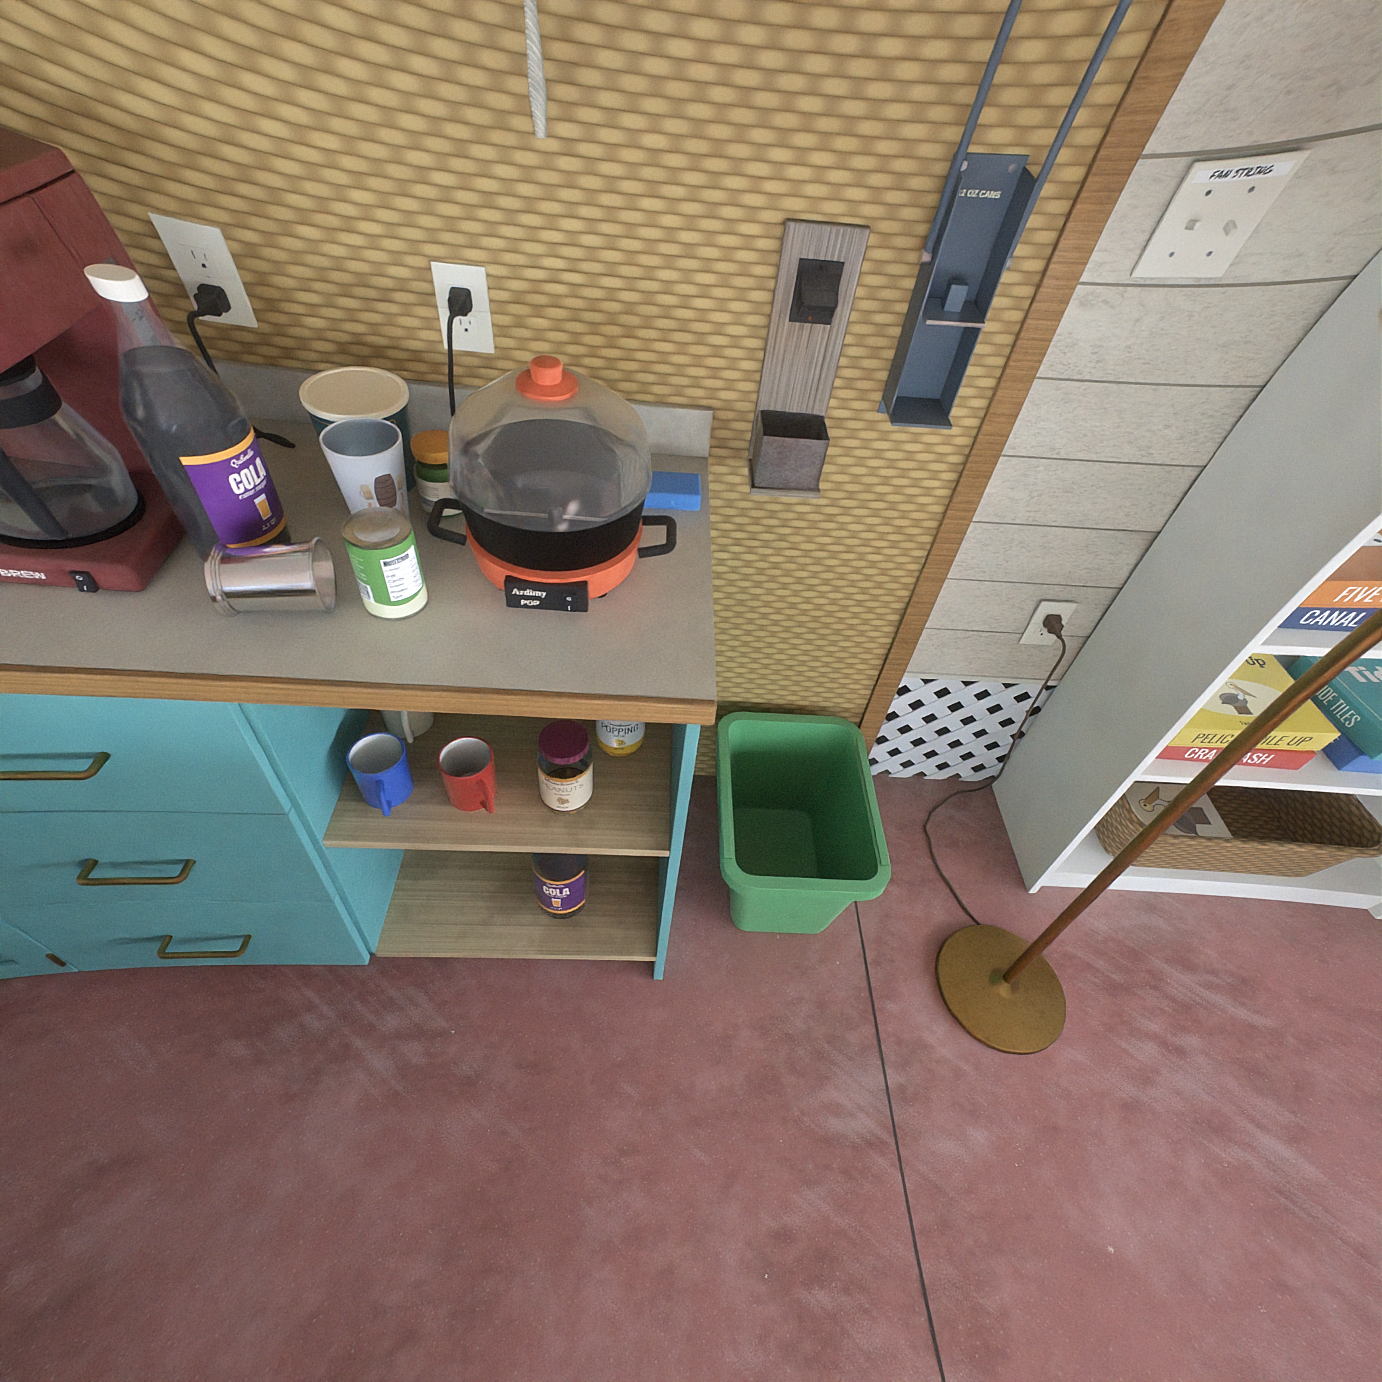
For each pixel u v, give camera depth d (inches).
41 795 40.75
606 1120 55.37
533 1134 54.44
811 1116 56.76
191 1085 55.13
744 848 70.68
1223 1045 63.52
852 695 67.31
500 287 42.34
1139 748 56.35
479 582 39.41
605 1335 48.38
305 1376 47.19
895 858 71.70
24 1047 56.64
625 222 40.10
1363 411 42.36
